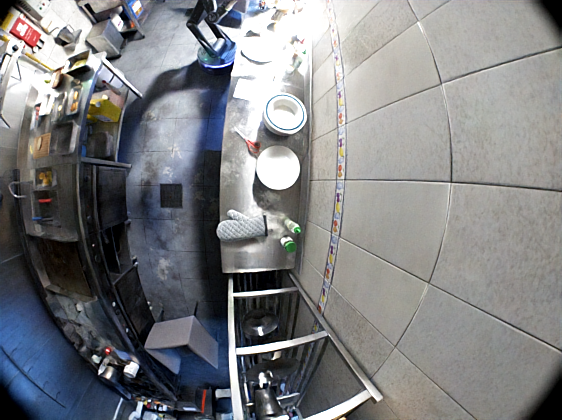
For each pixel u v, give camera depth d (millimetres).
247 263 989
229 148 865
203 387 2007
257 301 874
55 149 438
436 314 209
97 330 658
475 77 111
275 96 790
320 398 532
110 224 989
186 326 1301
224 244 931
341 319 559
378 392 240
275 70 858
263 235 975
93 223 781
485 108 116
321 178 811
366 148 492
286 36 759
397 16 211
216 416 1557
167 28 1086
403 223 354
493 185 130
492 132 116
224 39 1119
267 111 792
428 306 236
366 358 367
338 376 468
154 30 1026
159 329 1233
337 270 641
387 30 271
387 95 365
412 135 312
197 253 1712
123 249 1276
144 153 1379
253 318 877
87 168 691
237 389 292
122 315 912
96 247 790
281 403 617
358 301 487
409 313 282
